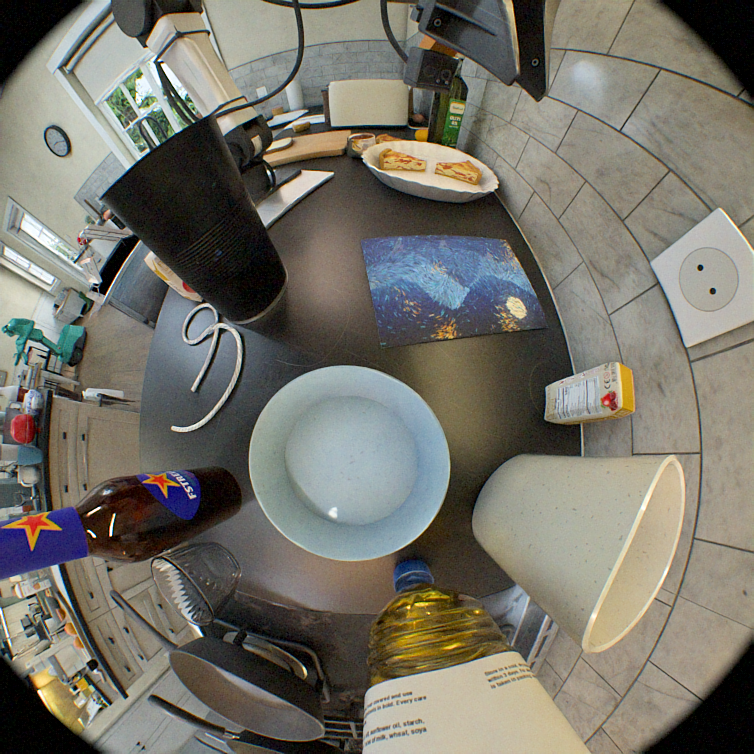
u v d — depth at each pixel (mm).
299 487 173
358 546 137
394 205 272
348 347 212
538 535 77
